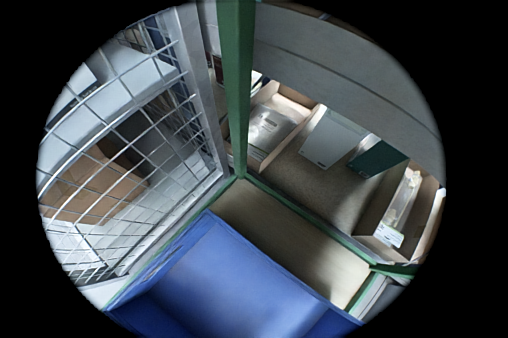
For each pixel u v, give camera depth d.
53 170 0.194
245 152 0.375
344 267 0.440
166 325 0.344
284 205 0.501
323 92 0.186
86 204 0.440
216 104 0.727
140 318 0.309
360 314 0.533
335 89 0.173
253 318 0.392
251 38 0.147
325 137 0.487
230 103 0.230
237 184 0.528
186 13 0.162
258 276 0.430
